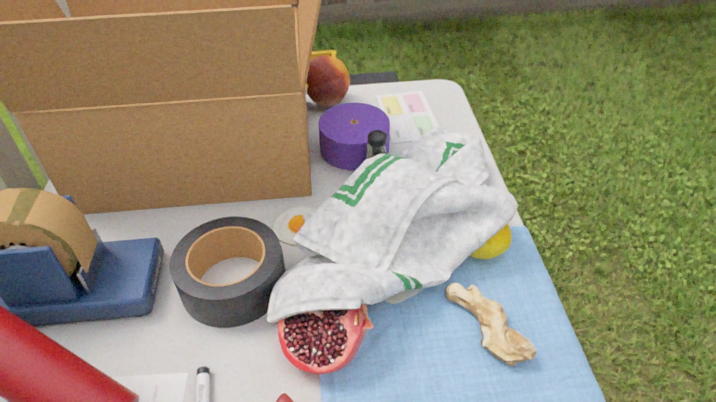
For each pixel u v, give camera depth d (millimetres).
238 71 539
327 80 779
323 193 685
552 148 1900
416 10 2510
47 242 494
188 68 529
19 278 504
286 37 510
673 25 2514
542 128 1986
